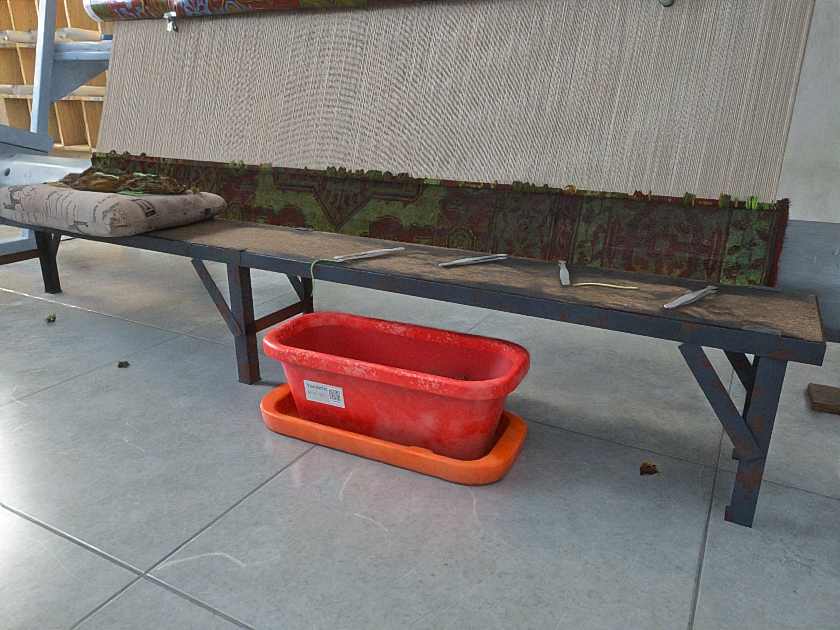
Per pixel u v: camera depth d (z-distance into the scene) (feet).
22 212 4.378
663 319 2.729
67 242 8.080
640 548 2.697
